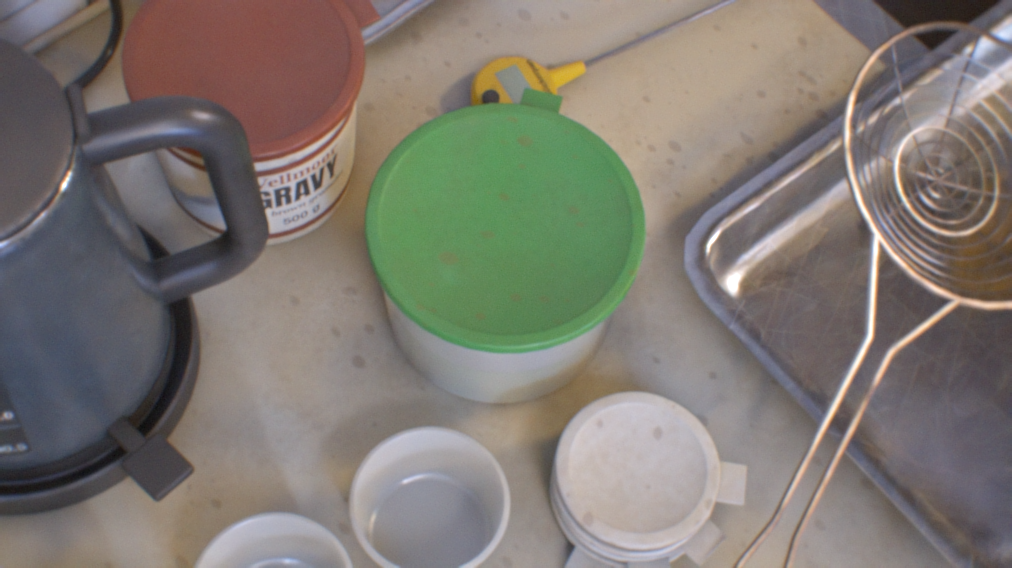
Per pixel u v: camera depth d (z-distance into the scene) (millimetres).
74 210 788
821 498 945
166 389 941
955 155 1049
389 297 895
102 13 1078
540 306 891
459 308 889
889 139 1042
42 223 769
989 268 1004
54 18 1062
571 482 902
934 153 1049
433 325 882
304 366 969
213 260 918
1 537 917
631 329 989
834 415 924
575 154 936
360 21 951
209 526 923
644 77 1072
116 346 869
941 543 893
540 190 924
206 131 808
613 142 1048
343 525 926
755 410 968
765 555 928
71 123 782
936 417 968
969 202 1034
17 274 777
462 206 917
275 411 956
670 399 969
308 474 939
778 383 976
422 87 1062
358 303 990
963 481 950
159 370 927
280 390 962
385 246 904
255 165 918
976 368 983
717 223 977
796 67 1080
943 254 999
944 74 1035
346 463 943
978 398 974
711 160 1045
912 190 1037
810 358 982
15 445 877
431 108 1055
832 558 929
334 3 950
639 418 922
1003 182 1041
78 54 1063
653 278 1005
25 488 910
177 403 933
